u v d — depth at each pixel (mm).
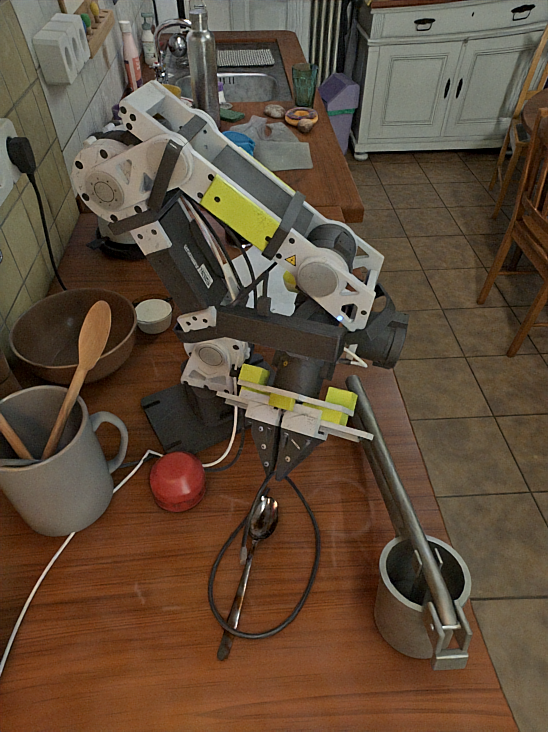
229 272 1026
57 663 526
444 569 533
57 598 571
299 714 493
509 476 1746
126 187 506
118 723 491
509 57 3227
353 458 703
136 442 724
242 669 519
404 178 3413
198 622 552
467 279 2579
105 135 514
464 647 444
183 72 2067
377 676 515
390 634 515
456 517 1637
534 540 1581
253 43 2396
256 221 492
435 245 2811
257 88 2103
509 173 2813
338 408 544
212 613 558
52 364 824
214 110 1539
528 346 2218
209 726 487
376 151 3737
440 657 444
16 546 614
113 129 525
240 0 3027
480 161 3602
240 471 688
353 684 510
